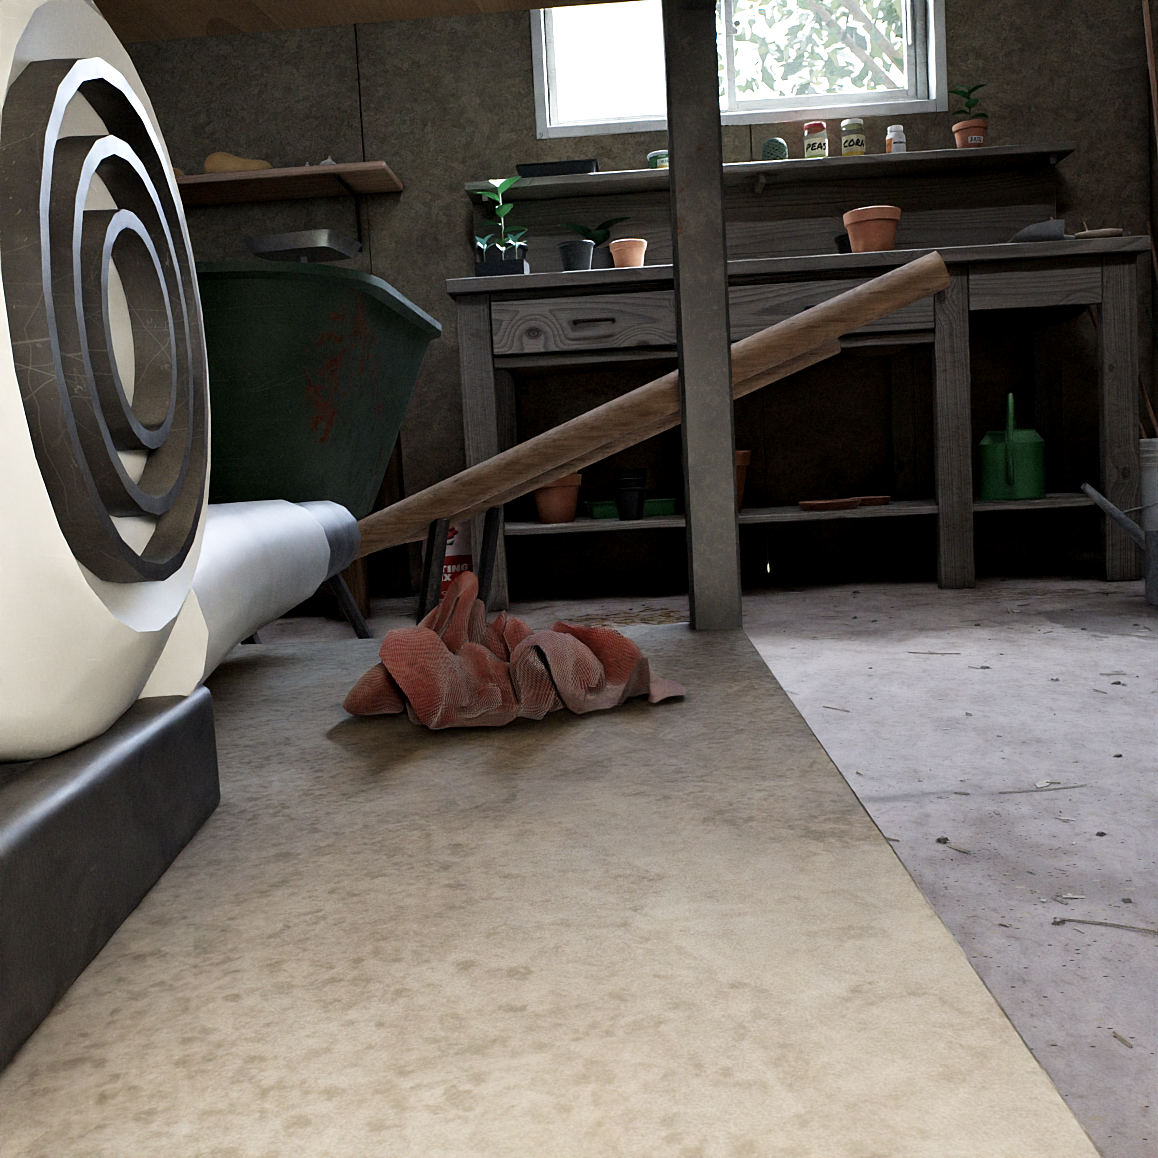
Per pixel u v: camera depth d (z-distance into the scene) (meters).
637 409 1.101
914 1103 0.211
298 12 0.900
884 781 1.180
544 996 0.263
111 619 0.293
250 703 0.657
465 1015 0.256
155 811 0.350
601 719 0.562
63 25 0.294
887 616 2.438
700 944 0.288
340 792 0.452
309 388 1.172
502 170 3.435
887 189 3.356
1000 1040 0.232
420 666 0.533
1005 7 3.316
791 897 0.316
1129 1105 0.570
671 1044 0.238
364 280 1.153
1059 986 0.703
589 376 3.480
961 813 1.059
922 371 3.428
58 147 0.290
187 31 0.924
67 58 0.307
